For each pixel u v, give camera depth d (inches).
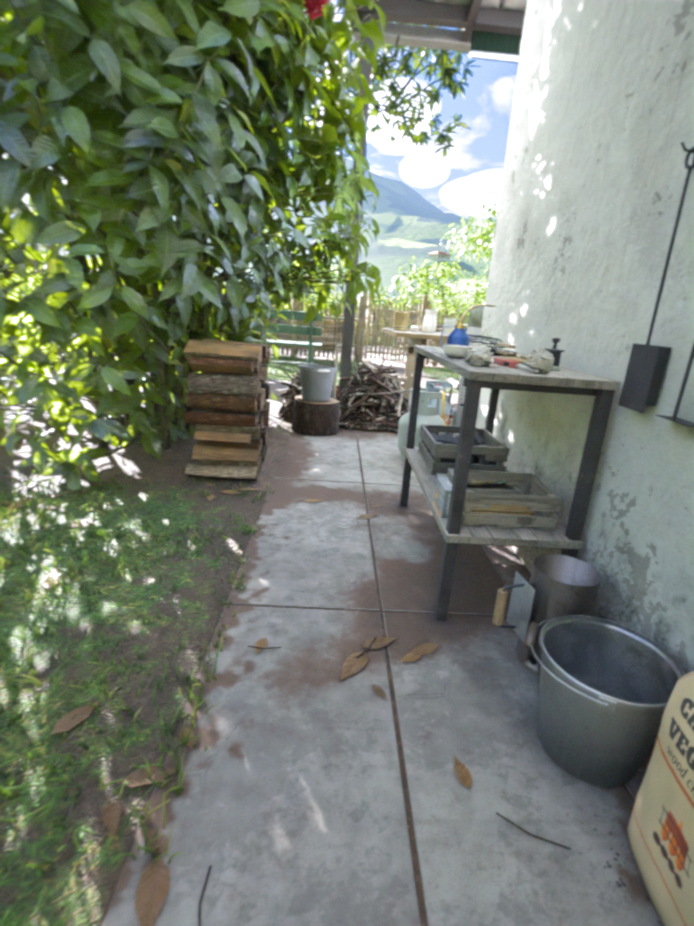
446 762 40.87
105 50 64.48
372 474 112.23
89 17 67.35
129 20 66.73
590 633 45.98
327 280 138.04
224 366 92.70
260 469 106.64
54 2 70.04
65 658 49.21
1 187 67.27
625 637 44.65
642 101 51.71
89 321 85.05
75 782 36.82
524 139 86.18
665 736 32.00
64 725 41.34
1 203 67.64
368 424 152.17
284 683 48.14
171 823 34.44
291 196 112.35
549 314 71.81
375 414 154.01
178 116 81.14
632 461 49.97
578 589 48.07
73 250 69.72
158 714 43.15
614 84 57.46
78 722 41.63
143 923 28.59
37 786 35.96
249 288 109.12
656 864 31.57
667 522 44.26
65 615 55.72
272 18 93.15
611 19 58.90
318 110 127.63
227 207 79.40
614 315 54.80
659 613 44.57
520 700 48.21
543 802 38.01
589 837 35.60
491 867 33.18
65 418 88.83
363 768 39.77
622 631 44.89
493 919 30.26
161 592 61.48
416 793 38.00
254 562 70.26
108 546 71.63
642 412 46.64
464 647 55.43
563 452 64.97
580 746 38.95
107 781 37.10
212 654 51.34
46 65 67.16
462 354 63.95
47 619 53.72
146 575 64.96
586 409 59.70
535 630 43.72
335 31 118.60
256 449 103.51
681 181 44.98
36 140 66.81
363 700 46.78
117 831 33.67
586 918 30.64
